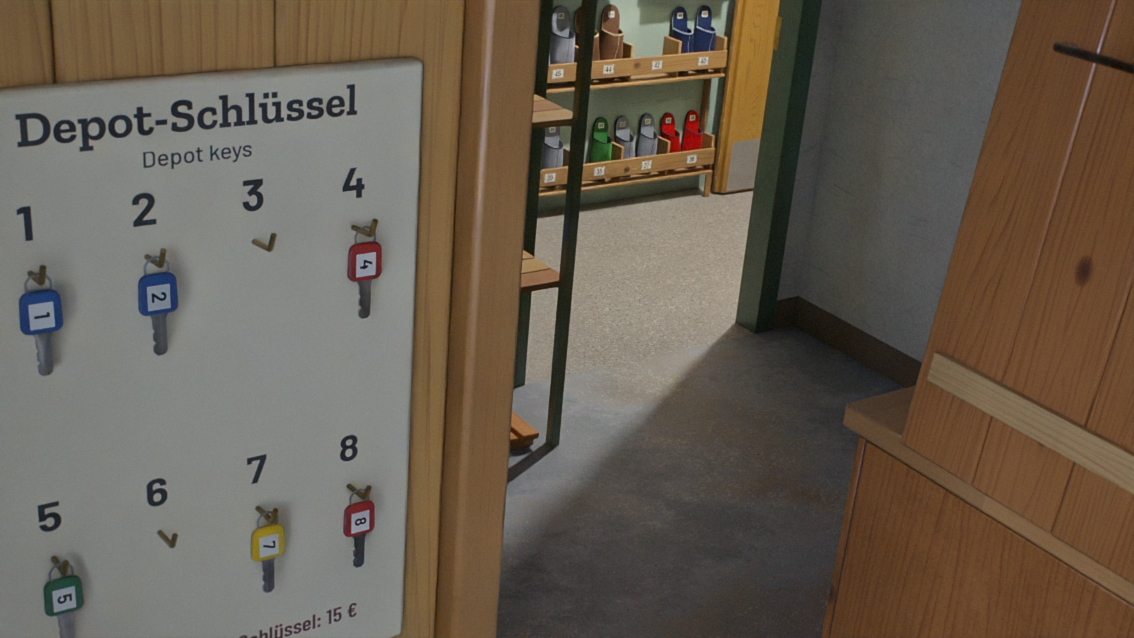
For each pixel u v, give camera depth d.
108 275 0.865
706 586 3.411
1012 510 1.947
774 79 4.518
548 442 3.989
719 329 4.823
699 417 4.217
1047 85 1.854
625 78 5.663
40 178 0.819
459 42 0.954
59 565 0.902
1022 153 1.893
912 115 4.294
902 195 4.381
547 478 3.824
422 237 0.998
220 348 0.927
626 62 5.592
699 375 4.481
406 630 1.134
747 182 6.189
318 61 0.903
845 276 4.651
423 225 0.994
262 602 1.026
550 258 5.313
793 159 4.591
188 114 0.854
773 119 4.553
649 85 5.852
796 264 4.795
